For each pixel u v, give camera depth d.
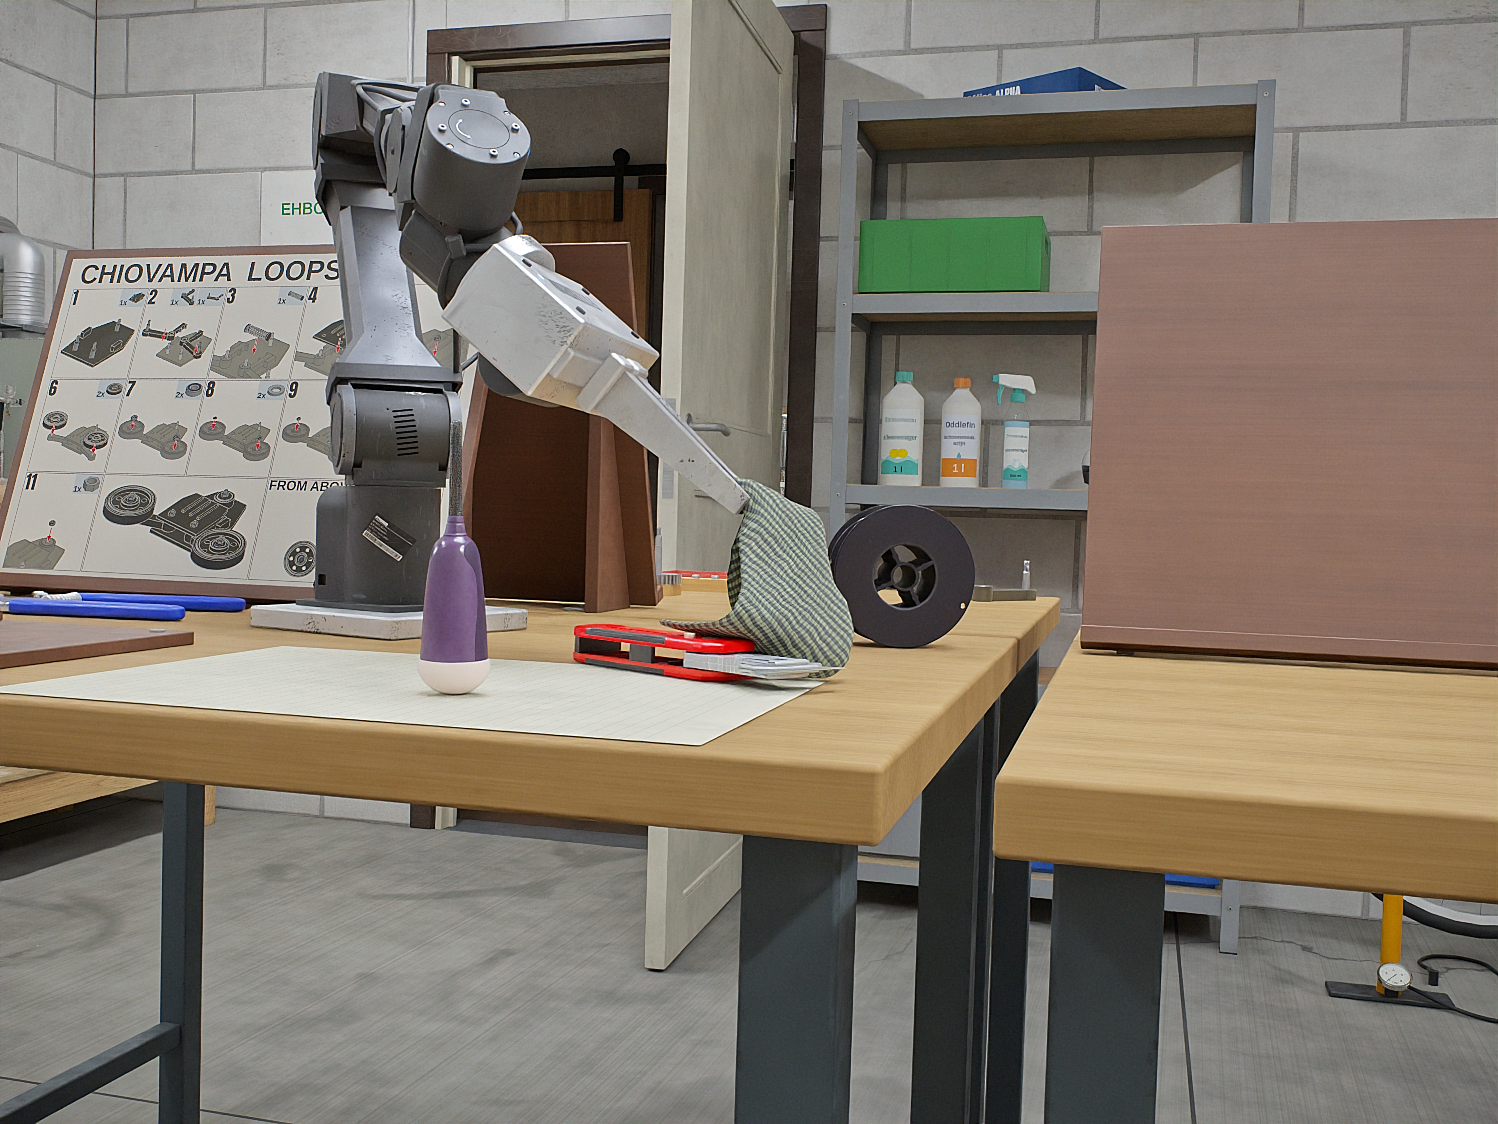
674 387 2.707
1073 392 3.422
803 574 0.779
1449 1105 2.230
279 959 2.763
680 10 2.682
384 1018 2.465
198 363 1.237
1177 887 3.045
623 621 1.138
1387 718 0.690
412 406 0.988
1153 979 0.521
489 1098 2.147
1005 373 3.463
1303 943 3.077
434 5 3.835
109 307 1.279
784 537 0.786
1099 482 1.013
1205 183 3.328
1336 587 0.953
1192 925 3.189
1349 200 3.248
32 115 3.901
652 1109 2.125
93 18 4.111
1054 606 1.568
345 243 1.078
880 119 3.128
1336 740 0.613
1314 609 0.953
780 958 0.559
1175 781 0.503
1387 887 0.471
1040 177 3.427
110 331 1.271
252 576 1.163
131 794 4.163
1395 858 0.471
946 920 1.044
